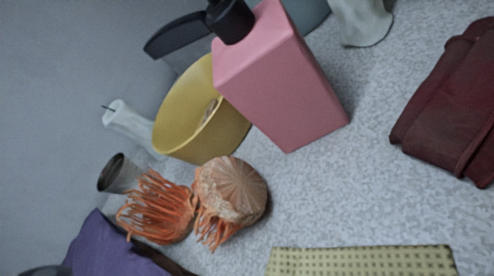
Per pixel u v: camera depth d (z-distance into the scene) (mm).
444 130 192
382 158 230
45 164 439
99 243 348
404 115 220
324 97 236
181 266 300
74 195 471
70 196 467
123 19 518
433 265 173
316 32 376
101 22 490
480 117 185
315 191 253
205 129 303
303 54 201
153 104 571
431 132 194
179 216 326
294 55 201
